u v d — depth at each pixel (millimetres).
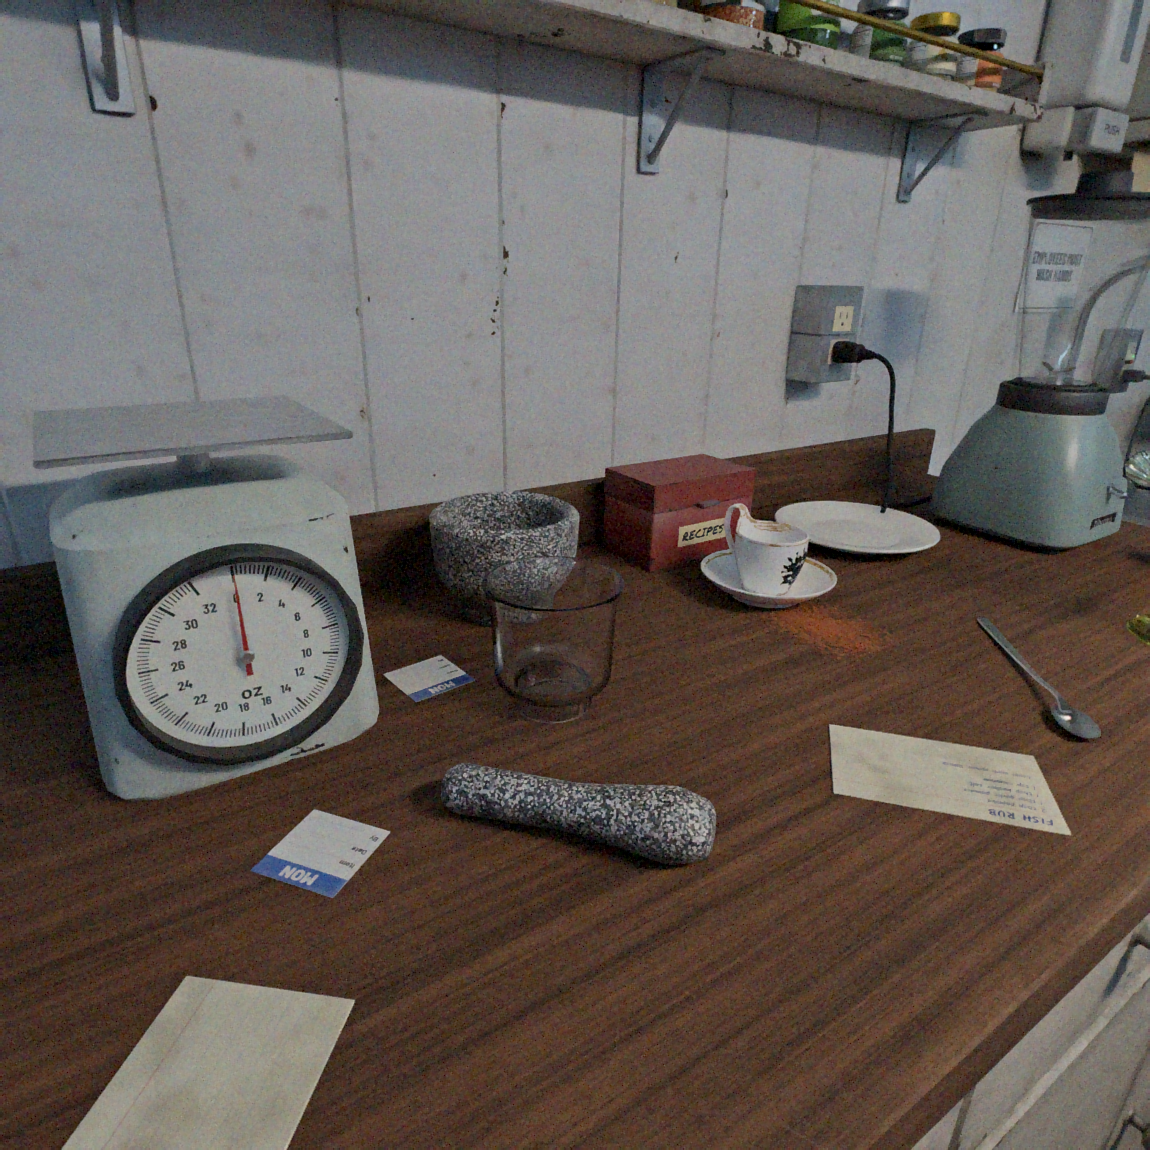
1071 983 364
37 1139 263
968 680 579
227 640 417
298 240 610
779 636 644
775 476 993
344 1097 279
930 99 832
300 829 410
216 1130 266
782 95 831
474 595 621
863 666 597
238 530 414
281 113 576
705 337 881
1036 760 484
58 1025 303
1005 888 382
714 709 533
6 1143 262
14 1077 283
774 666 594
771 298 919
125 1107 273
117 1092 278
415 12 587
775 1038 304
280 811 424
